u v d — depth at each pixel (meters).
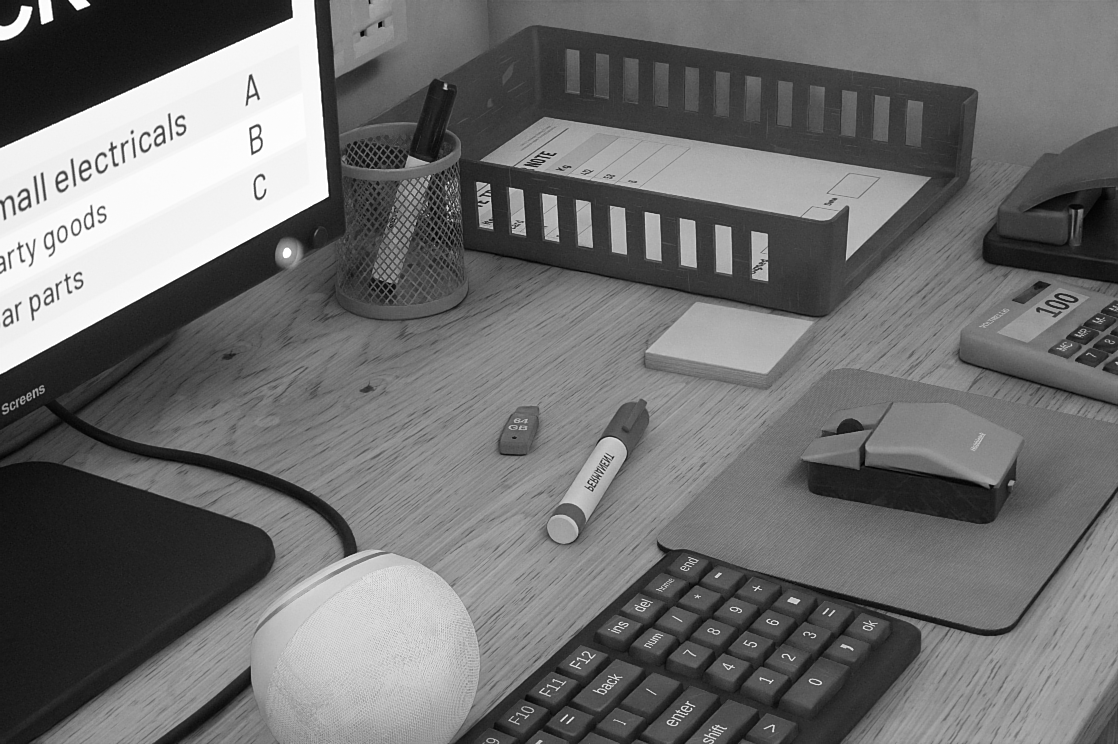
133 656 1.173
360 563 1.065
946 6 1.746
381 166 1.669
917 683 1.148
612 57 1.797
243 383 1.450
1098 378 1.391
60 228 1.173
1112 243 1.554
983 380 1.425
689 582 1.194
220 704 1.142
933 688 1.144
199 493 1.332
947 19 1.750
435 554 1.267
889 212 1.639
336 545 1.278
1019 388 1.414
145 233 1.225
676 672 1.131
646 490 1.320
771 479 1.319
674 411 1.402
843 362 1.451
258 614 1.220
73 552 1.256
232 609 1.225
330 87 1.327
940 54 1.763
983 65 1.750
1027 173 1.605
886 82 1.698
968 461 1.264
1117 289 1.531
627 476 1.335
